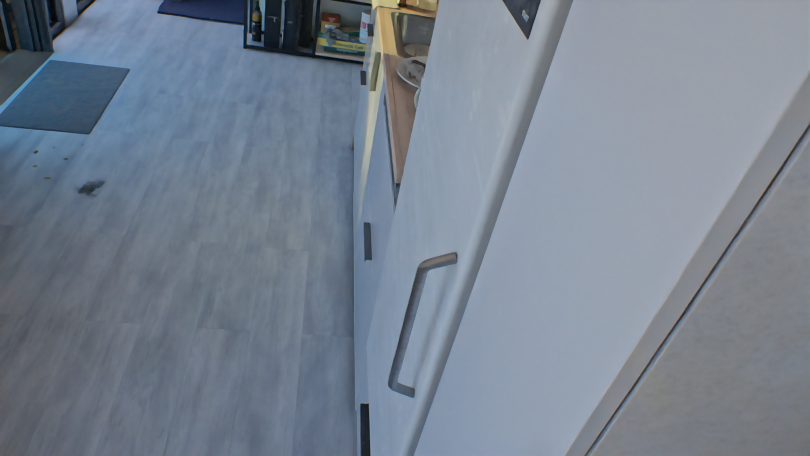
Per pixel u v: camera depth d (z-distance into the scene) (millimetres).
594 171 431
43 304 1980
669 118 345
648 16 377
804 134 271
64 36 3566
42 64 3250
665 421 413
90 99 3045
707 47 316
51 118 2845
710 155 306
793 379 394
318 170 2924
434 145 969
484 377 632
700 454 449
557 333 466
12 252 2134
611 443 426
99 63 3377
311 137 3160
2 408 1667
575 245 450
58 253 2173
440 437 787
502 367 581
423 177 1037
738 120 288
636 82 385
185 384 1844
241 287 2212
